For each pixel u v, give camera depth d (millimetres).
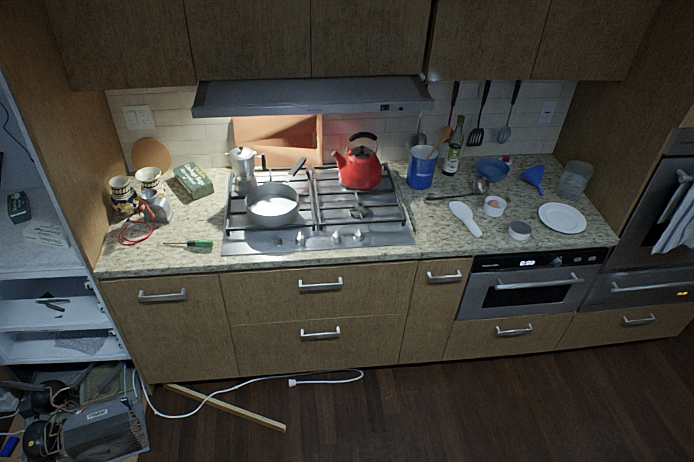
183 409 2278
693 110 1490
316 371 2435
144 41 1509
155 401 2306
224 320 1987
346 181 2021
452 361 2497
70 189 1559
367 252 1796
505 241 1851
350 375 2428
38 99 1355
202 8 1460
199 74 1604
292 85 1615
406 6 1518
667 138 1584
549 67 1708
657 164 1682
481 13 1554
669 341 2586
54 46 1461
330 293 1936
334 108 1523
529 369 2463
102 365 2389
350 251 1799
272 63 1604
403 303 2029
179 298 1812
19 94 1248
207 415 2258
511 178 2171
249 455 2118
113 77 1578
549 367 2471
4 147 1933
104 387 2231
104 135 1889
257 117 2038
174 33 1503
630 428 2205
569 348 2430
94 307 2042
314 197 2042
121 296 1824
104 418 1981
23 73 1271
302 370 2311
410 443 2168
